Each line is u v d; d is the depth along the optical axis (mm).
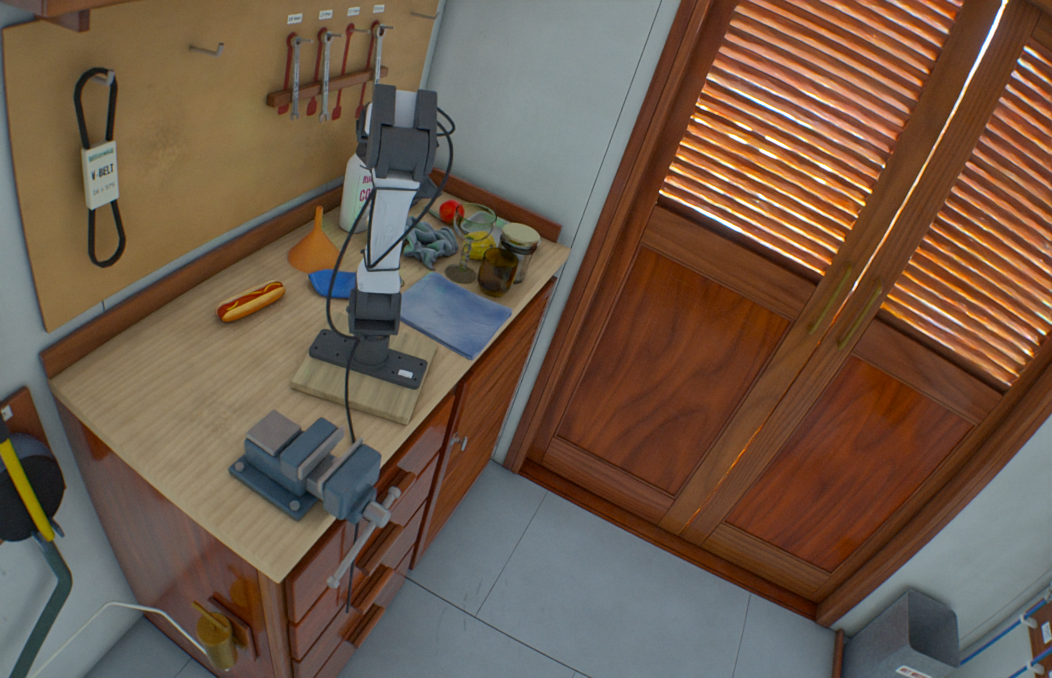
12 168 611
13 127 574
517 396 1966
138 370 887
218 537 750
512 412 2009
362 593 1190
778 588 2019
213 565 828
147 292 957
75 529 1000
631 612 1813
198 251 1065
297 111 1073
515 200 1631
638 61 1323
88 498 1014
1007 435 1341
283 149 1141
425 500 1376
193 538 808
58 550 895
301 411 935
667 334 1741
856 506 1743
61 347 807
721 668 1715
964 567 1570
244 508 772
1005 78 1034
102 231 804
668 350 1765
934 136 1177
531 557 1886
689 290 1648
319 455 767
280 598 822
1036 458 1317
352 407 969
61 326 811
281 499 790
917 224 1290
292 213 1272
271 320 1072
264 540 746
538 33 1380
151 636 1313
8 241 652
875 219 1333
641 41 1296
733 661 1743
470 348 1159
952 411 1460
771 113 1331
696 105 1393
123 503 905
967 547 1535
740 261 1537
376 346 986
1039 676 1261
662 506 2053
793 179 1397
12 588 854
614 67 1352
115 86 671
